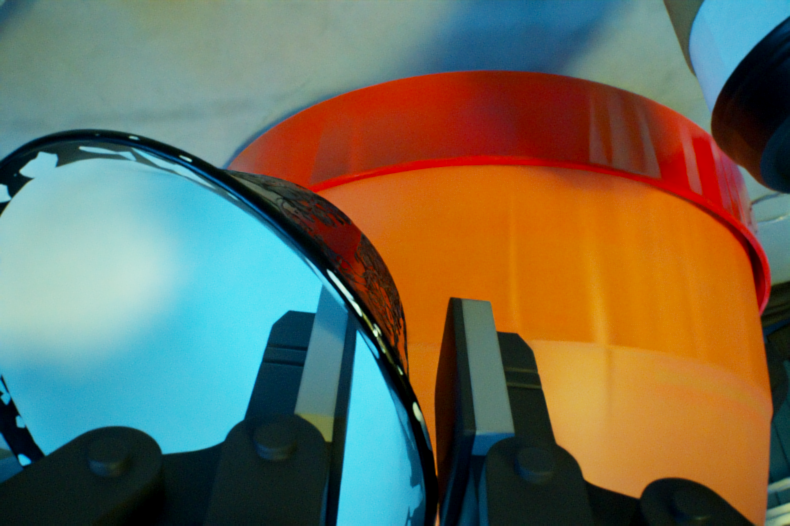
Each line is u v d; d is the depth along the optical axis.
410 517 0.113
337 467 0.096
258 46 0.235
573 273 0.207
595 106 0.229
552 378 0.195
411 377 0.199
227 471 0.080
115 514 0.073
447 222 0.215
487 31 0.250
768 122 0.134
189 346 0.175
